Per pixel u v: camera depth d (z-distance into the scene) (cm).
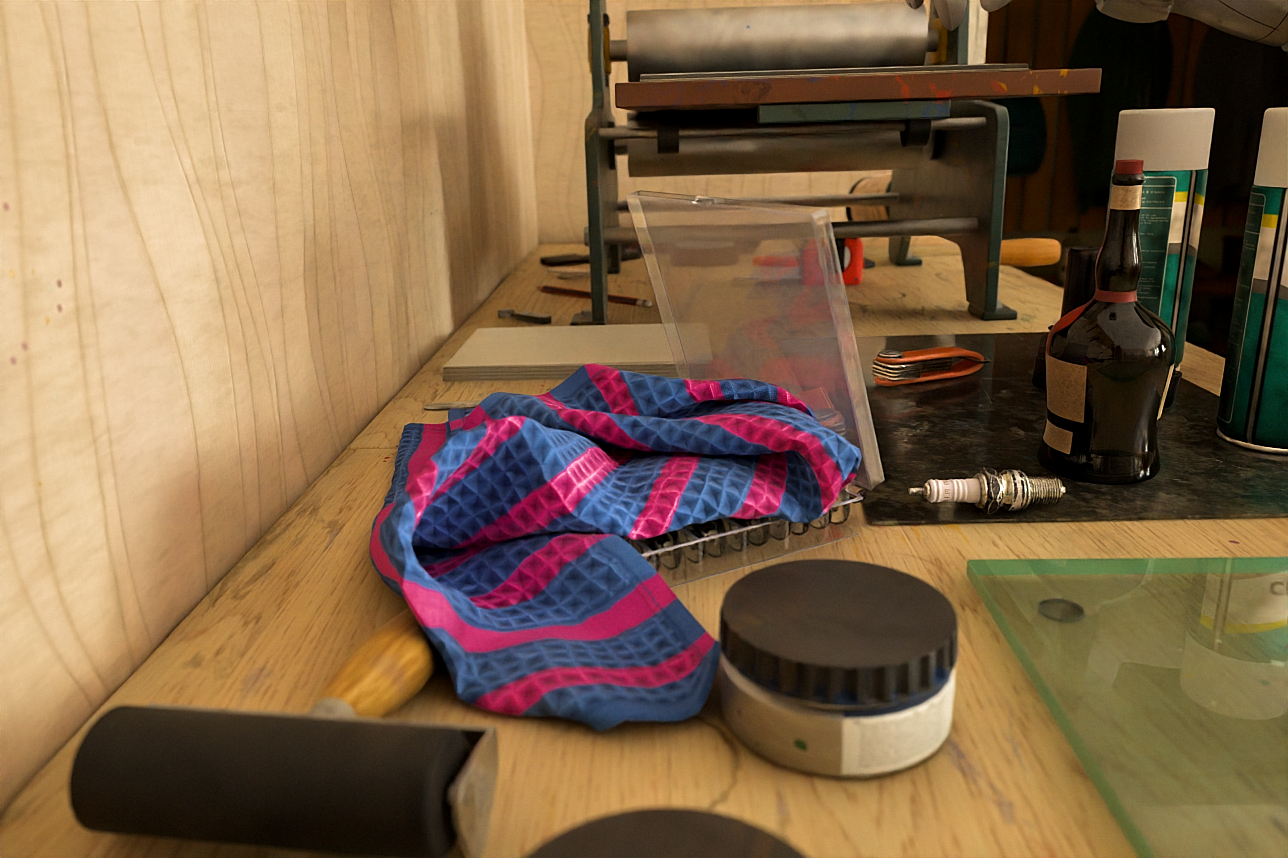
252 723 26.9
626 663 36.4
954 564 44.5
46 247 33.7
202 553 44.4
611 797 29.9
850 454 43.1
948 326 93.0
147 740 26.6
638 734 32.9
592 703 32.6
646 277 126.6
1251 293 55.6
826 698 29.5
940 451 58.5
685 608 38.6
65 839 28.8
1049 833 27.9
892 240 131.0
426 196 88.3
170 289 42.1
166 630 41.1
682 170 108.9
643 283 122.1
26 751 32.1
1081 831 27.9
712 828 22.6
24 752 32.0
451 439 39.2
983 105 93.0
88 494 35.8
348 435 65.2
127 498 38.4
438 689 35.9
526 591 41.2
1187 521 48.3
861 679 29.1
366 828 25.1
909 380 72.2
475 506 42.7
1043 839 27.7
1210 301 369.1
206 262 45.5
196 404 44.2
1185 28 339.8
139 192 39.8
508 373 78.2
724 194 163.3
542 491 41.0
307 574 45.4
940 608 32.2
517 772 31.2
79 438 35.3
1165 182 69.0
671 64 104.2
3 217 31.5
